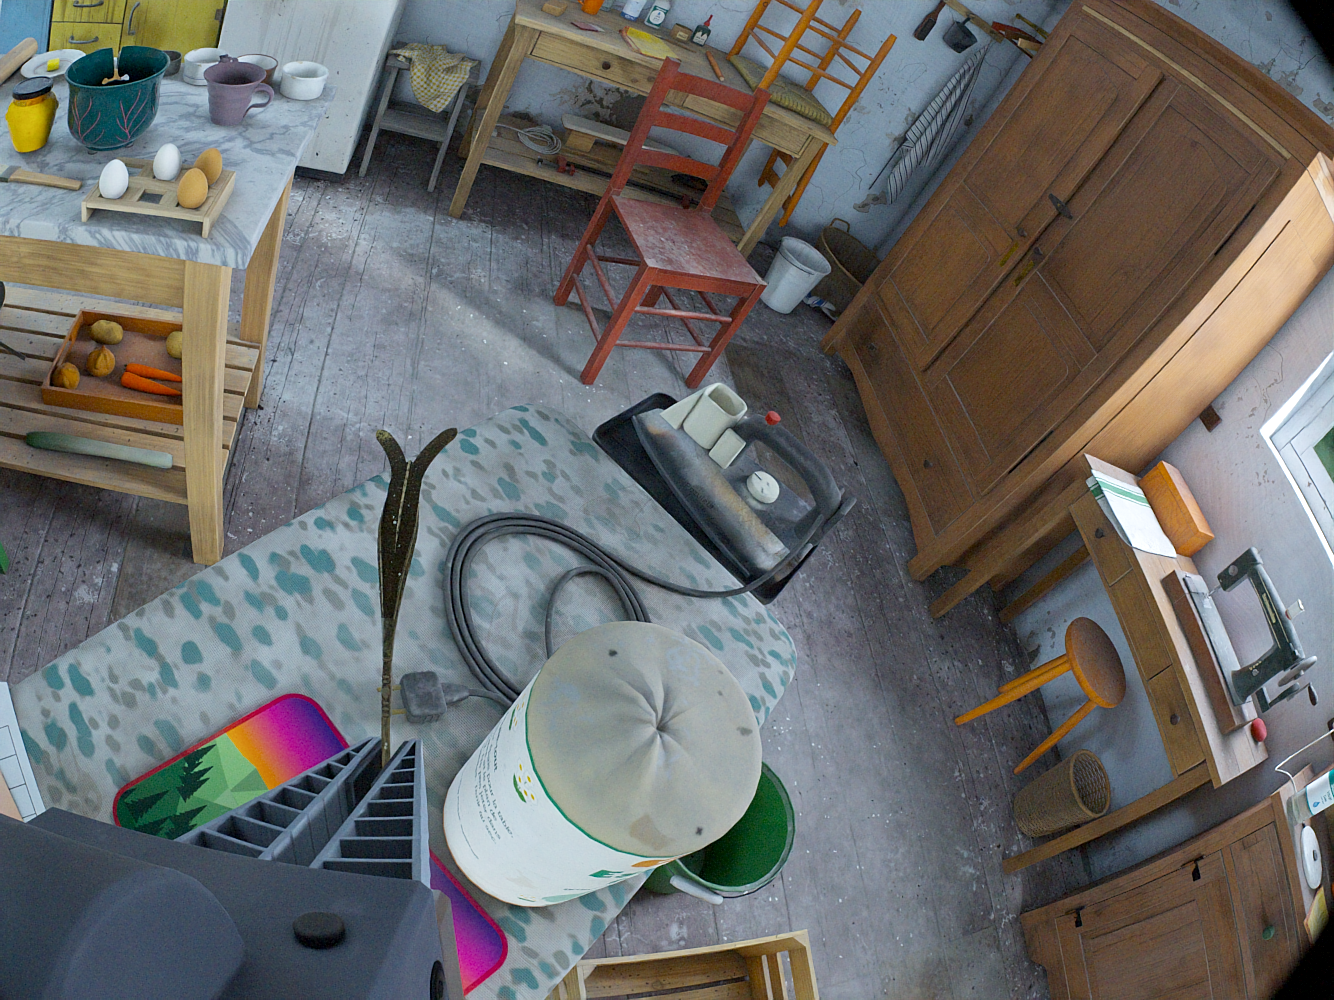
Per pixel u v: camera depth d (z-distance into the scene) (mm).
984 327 2117
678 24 2375
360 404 1793
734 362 2614
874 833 1636
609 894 496
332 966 59
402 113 2380
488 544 649
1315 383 1422
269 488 1535
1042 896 1695
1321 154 992
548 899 434
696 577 728
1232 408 1678
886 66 2653
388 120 2309
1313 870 890
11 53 769
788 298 2939
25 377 1142
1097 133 1687
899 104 2808
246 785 429
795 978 1151
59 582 1160
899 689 1977
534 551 666
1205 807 1505
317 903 72
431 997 72
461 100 2344
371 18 1786
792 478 2348
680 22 2468
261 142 944
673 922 1313
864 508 2419
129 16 1553
